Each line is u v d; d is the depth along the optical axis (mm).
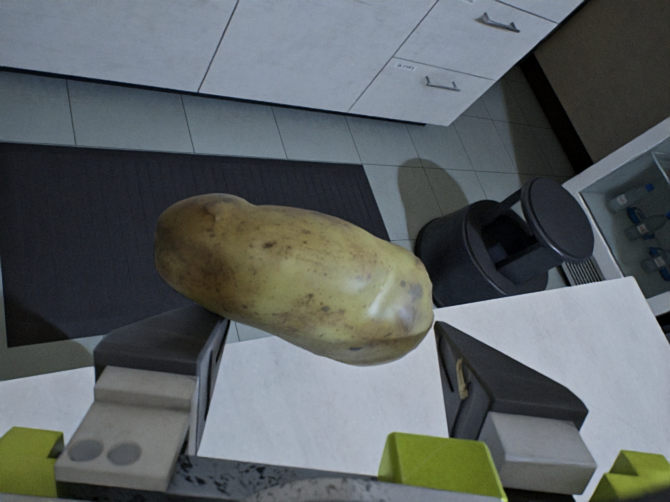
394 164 1860
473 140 2221
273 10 1208
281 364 246
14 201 1103
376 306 154
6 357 977
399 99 1705
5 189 1108
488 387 132
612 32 2412
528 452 118
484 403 132
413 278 165
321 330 148
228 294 138
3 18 1027
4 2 997
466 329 323
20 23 1048
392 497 93
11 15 1026
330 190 1615
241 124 1560
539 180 1489
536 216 1393
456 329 180
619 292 442
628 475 116
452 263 1569
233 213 142
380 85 1602
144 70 1262
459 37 1499
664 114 2250
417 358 291
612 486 112
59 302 1058
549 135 2632
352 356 165
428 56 1539
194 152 1422
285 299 138
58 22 1071
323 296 141
